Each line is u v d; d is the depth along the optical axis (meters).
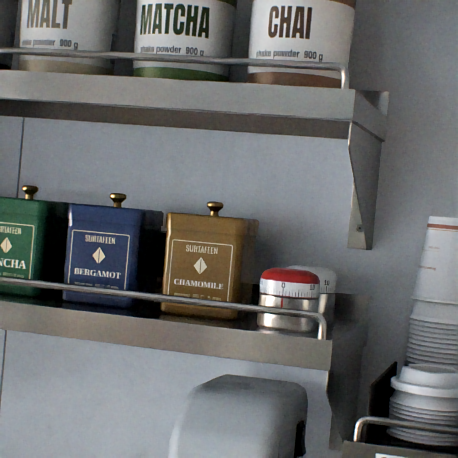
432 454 1.015
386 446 1.027
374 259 1.282
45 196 1.398
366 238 1.229
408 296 1.271
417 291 1.168
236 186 1.328
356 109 1.053
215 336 1.073
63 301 1.193
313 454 1.301
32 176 1.403
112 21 1.211
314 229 1.302
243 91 1.066
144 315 1.122
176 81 1.085
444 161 1.260
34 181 1.402
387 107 1.275
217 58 1.080
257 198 1.321
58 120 1.393
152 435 1.357
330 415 1.296
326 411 1.297
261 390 1.149
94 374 1.379
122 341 1.100
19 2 1.409
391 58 1.277
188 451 1.085
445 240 1.150
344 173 1.292
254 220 1.186
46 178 1.398
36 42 1.186
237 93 1.068
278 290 1.088
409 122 1.271
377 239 1.281
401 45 1.274
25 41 1.198
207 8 1.155
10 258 1.205
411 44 1.271
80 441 1.384
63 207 1.234
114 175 1.372
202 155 1.340
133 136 1.365
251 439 1.074
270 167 1.317
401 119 1.274
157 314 1.144
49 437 1.396
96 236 1.169
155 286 1.230
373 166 1.230
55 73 1.121
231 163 1.330
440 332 1.142
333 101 1.042
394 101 1.276
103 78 1.107
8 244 1.206
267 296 1.095
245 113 1.068
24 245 1.199
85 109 1.381
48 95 1.123
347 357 1.147
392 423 1.031
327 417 1.297
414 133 1.269
